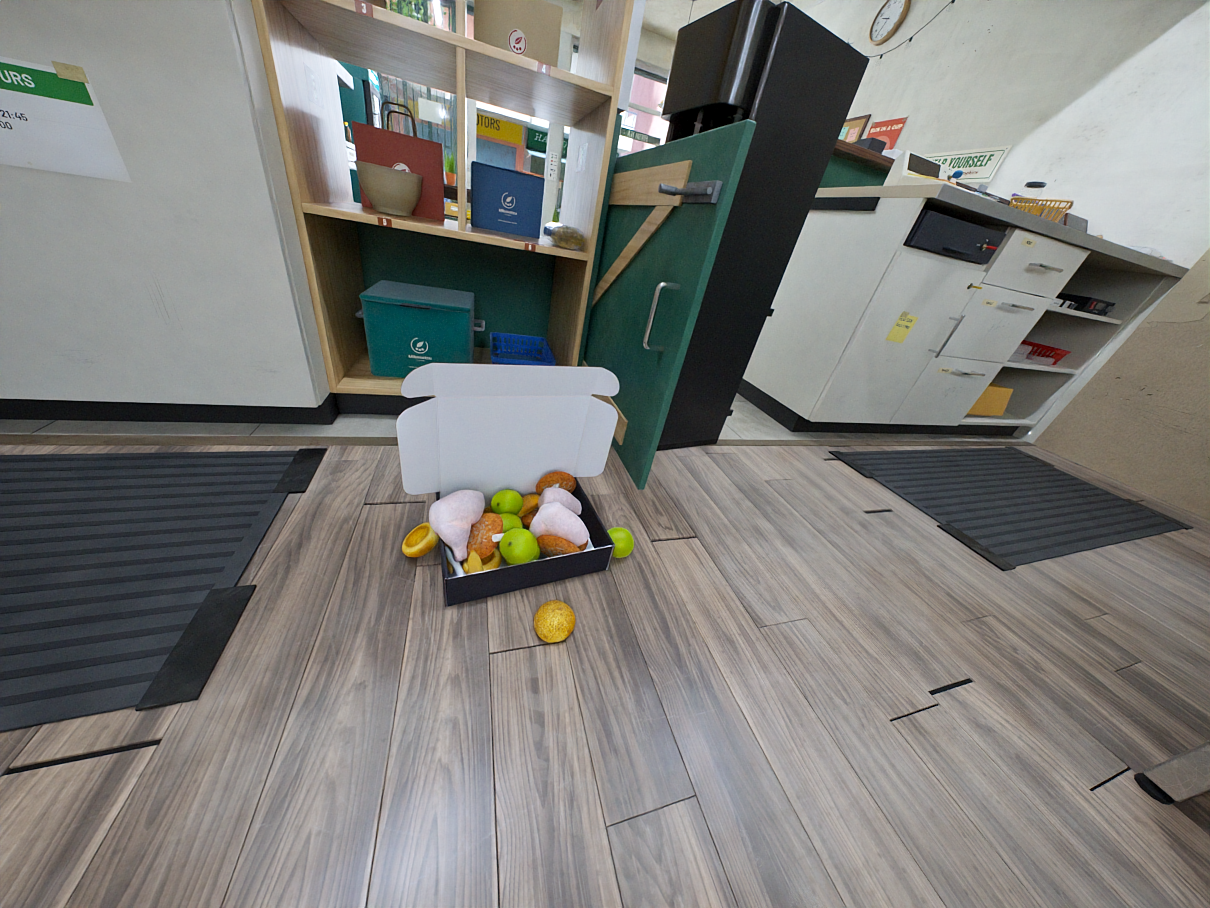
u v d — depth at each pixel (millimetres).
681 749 541
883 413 1640
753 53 782
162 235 734
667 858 444
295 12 777
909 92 2714
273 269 807
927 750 600
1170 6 1712
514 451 821
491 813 450
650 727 558
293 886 381
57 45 591
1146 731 698
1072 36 1986
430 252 1346
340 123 1089
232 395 913
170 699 485
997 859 498
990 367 1674
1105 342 1861
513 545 657
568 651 636
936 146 2554
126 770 430
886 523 1149
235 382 900
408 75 1048
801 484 1264
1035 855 509
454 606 669
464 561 719
